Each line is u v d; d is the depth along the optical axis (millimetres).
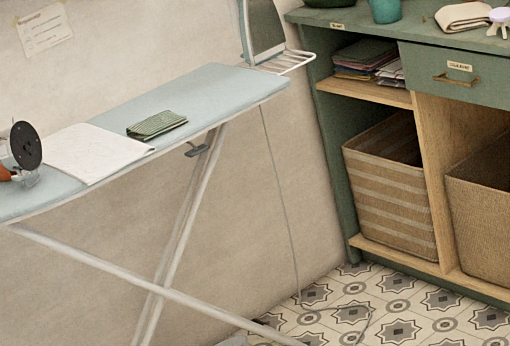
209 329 3161
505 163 3118
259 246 3228
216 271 3138
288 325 3198
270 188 3214
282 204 3079
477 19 2619
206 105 2599
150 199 2940
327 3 3046
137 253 2944
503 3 2766
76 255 2462
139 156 2382
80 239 2816
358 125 3350
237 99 2589
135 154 2392
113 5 2753
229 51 3023
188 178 3012
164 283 2699
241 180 3137
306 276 3379
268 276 3274
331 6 3052
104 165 2376
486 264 2945
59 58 2679
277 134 3194
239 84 2688
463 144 3019
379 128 3373
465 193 2885
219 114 2525
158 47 2868
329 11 3035
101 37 2748
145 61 2849
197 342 3140
